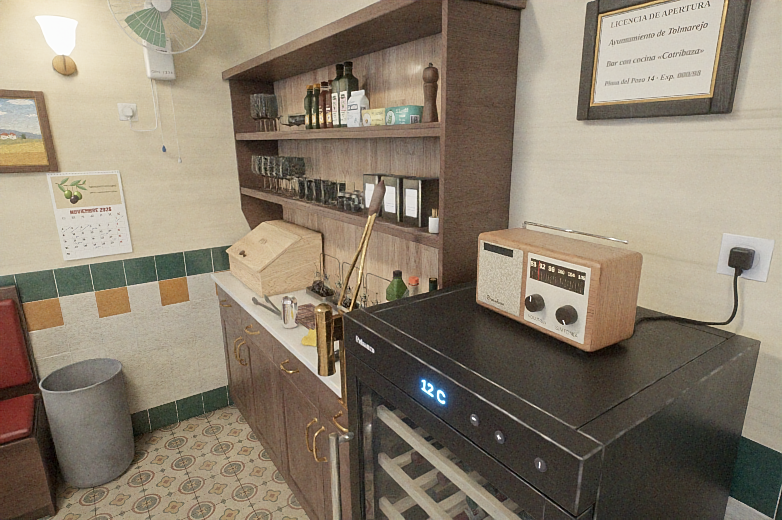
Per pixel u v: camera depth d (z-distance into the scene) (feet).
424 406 2.661
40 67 6.825
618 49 3.322
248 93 8.399
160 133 7.888
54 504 6.947
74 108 7.150
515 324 3.075
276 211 9.165
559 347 2.731
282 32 8.088
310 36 5.229
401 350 2.740
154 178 7.976
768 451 2.988
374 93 5.938
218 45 8.126
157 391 8.736
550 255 2.702
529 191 4.232
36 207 7.132
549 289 2.737
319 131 5.658
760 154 2.788
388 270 6.319
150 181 7.950
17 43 6.630
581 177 3.780
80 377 7.812
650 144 3.297
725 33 2.765
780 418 2.914
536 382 2.343
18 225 7.053
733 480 3.186
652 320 3.118
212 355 9.205
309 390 5.591
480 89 3.902
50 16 6.286
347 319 3.269
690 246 3.185
